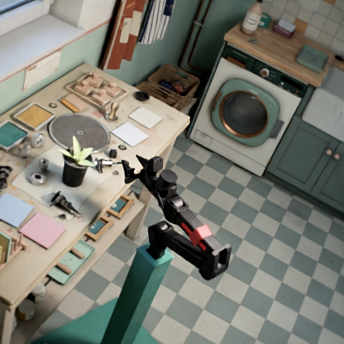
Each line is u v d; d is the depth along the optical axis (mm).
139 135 2481
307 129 3659
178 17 3900
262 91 3646
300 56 3648
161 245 2027
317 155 3728
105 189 2171
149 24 3302
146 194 3001
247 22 3610
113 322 2353
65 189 2104
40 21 2531
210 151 4107
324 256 3604
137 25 3023
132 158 2362
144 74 3875
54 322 2656
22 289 1713
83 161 2079
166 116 2675
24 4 2402
